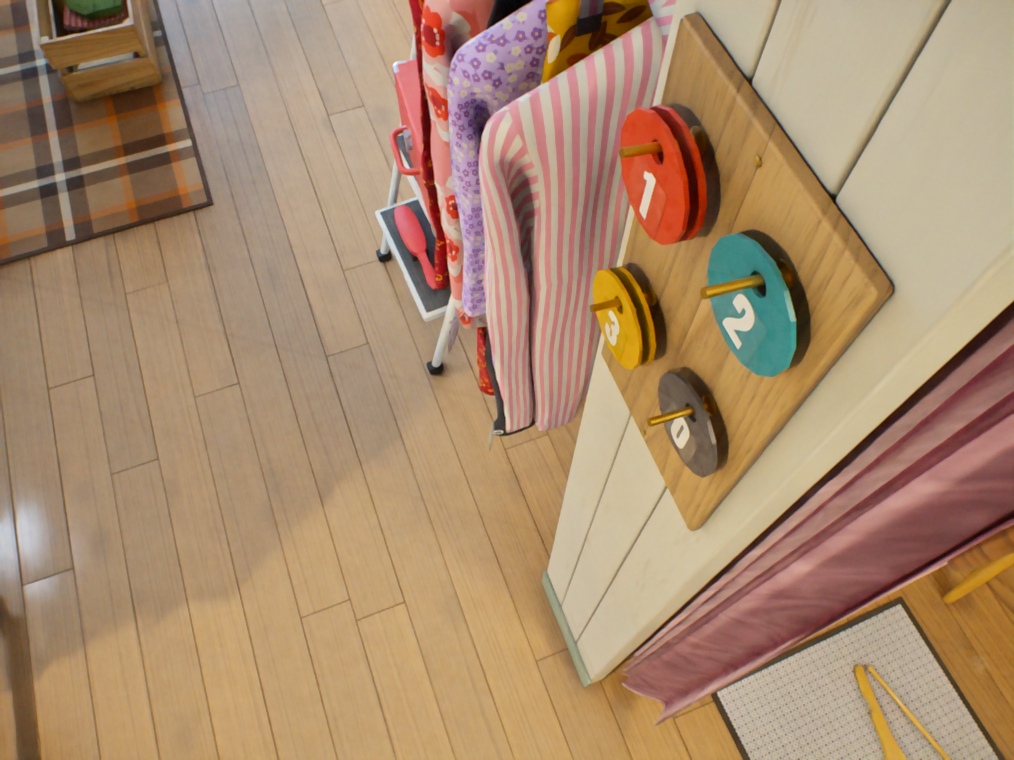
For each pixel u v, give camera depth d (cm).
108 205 225.1
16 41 254.3
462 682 169.5
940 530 55.8
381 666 170.8
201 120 240.5
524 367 98.2
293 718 166.1
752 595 79.4
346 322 209.2
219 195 227.7
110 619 174.8
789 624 86.5
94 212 224.0
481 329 127.8
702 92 42.3
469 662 171.3
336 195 228.1
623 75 60.1
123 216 223.4
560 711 167.1
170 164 232.0
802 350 41.2
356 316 210.0
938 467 45.9
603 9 60.8
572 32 61.7
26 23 258.0
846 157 34.8
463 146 72.6
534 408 114.4
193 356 204.3
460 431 195.5
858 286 35.0
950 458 44.6
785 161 37.5
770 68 37.9
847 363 39.8
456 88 67.0
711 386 53.6
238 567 180.1
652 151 43.1
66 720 165.5
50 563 180.2
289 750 163.4
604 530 104.4
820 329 39.0
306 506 186.7
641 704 167.8
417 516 185.8
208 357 204.2
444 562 181.0
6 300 211.4
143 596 177.0
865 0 30.8
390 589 178.1
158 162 232.3
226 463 191.2
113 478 189.3
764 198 39.9
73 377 201.3
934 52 28.5
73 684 168.7
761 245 41.6
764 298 40.1
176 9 262.3
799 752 163.4
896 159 32.0
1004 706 168.2
